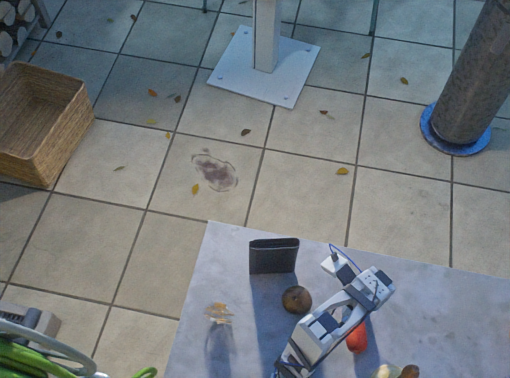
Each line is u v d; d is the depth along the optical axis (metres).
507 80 1.869
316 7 2.712
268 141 2.254
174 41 2.565
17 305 1.745
